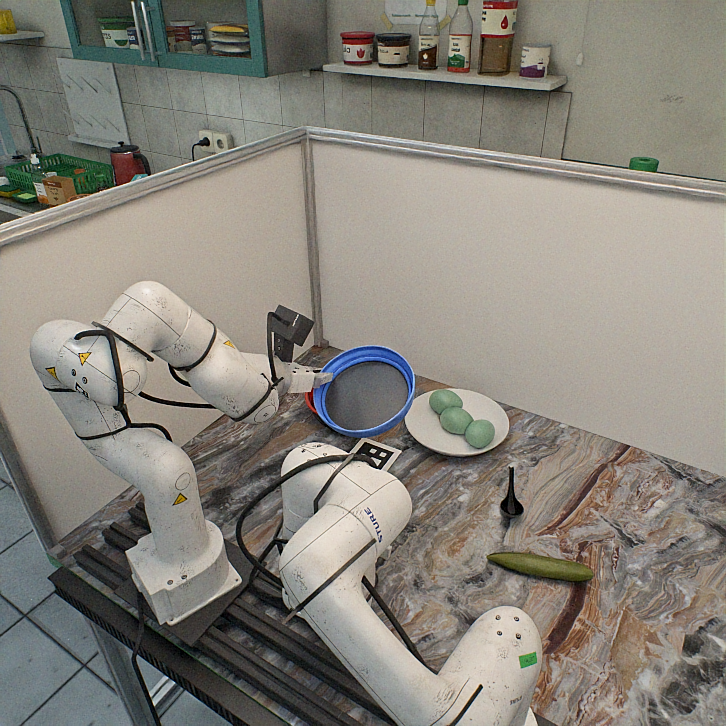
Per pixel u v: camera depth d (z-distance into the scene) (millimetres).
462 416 1318
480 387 1470
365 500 639
